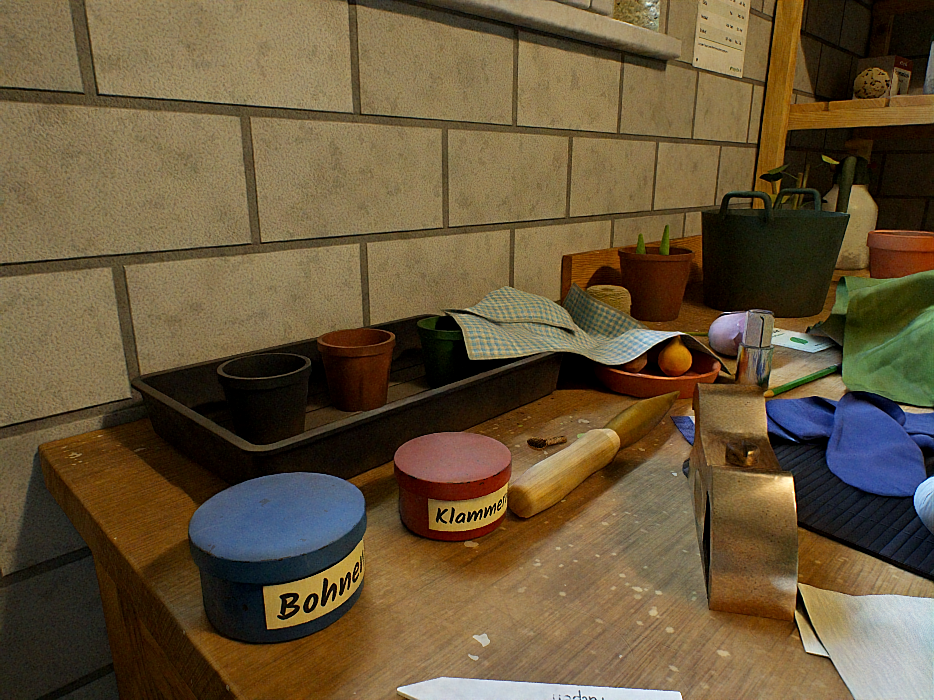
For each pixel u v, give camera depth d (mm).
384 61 668
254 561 275
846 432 487
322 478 345
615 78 962
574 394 619
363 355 539
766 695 263
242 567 276
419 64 701
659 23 1017
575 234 968
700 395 399
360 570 318
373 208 695
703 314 966
